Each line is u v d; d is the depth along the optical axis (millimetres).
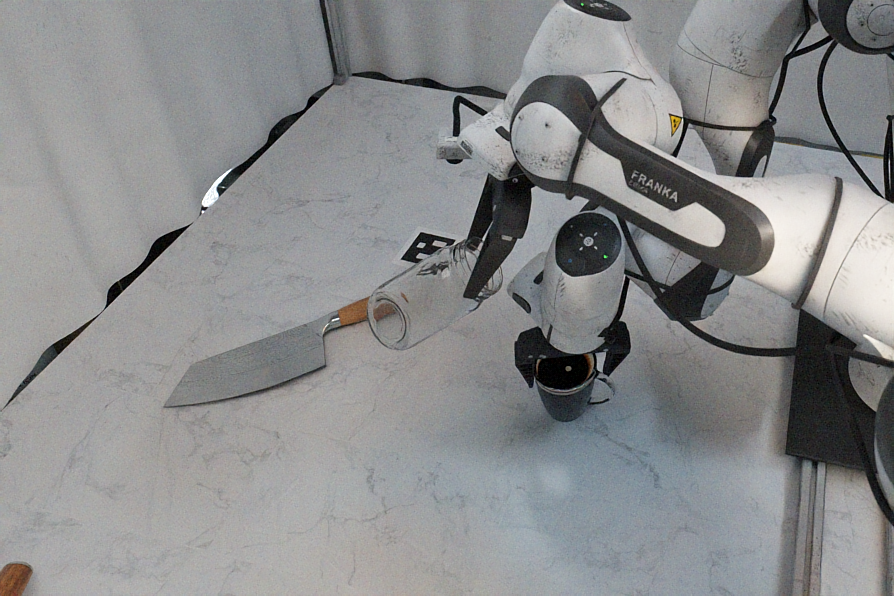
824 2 800
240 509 1010
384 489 1039
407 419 1122
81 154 1196
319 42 1723
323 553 971
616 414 1143
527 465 1075
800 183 678
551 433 1115
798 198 660
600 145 685
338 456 1073
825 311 646
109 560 954
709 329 1275
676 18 1597
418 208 1470
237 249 1367
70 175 1189
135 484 1030
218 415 1114
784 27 846
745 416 1150
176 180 1367
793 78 1629
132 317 1242
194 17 1384
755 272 650
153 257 2002
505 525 1009
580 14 797
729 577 970
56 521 988
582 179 693
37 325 1168
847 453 1072
